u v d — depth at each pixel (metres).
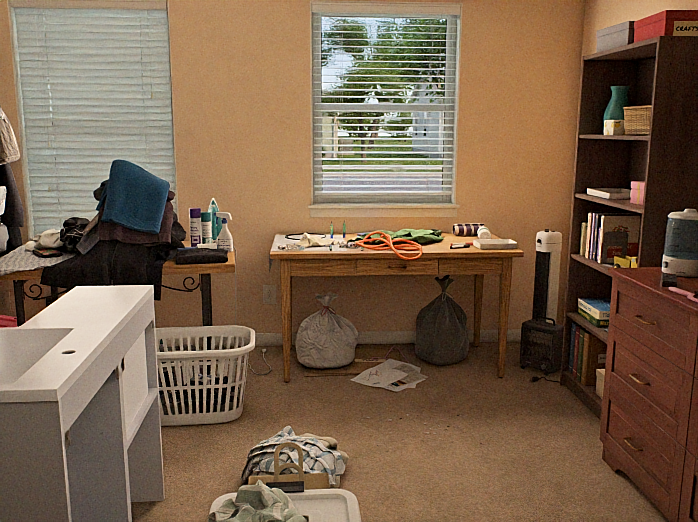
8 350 1.909
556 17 4.212
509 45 4.226
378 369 4.004
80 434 2.014
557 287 4.198
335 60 4.204
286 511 1.745
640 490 2.708
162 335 3.497
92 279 3.274
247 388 3.750
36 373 1.576
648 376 2.517
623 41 3.143
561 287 4.561
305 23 4.118
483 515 2.527
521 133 4.339
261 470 2.554
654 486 2.478
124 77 4.139
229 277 4.393
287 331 3.771
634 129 3.055
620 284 2.733
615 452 2.791
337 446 3.071
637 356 2.598
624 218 3.359
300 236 4.201
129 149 4.225
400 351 4.318
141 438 2.557
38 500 1.535
